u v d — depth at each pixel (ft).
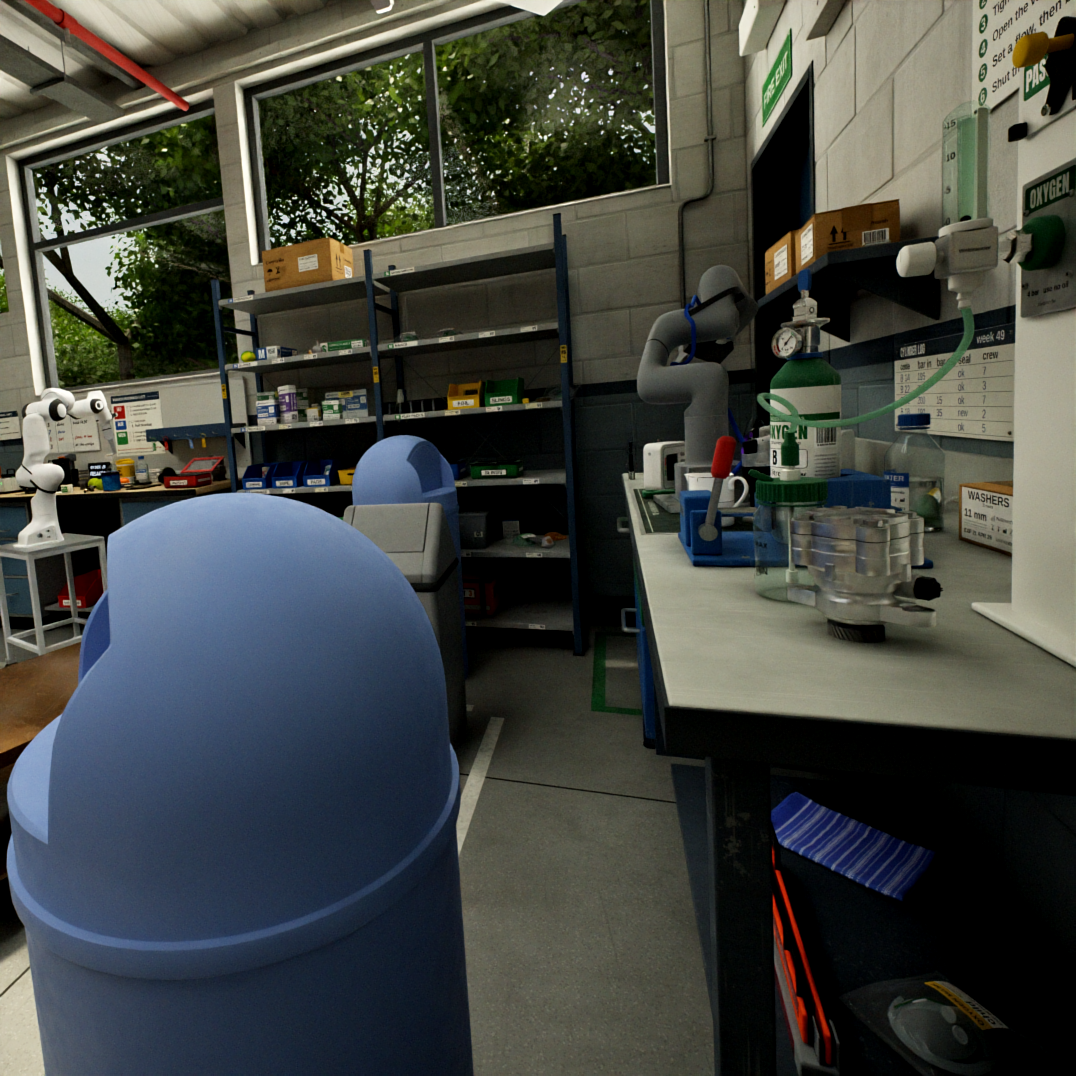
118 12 10.901
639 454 10.101
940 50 3.918
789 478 2.243
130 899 1.563
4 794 5.878
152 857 1.542
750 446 3.610
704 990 3.950
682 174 9.445
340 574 1.887
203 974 1.538
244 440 12.578
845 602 1.824
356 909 1.646
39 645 9.592
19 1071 3.786
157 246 31.786
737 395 9.520
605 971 4.138
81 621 11.105
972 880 3.531
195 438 13.025
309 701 1.632
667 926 4.452
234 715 1.570
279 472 11.342
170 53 12.188
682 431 9.838
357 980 1.686
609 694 8.074
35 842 1.687
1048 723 1.340
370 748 1.698
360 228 30.404
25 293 14.513
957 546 2.785
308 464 11.076
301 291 10.398
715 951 1.672
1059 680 1.520
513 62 19.305
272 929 1.573
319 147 25.675
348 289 10.523
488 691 8.444
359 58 11.341
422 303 11.103
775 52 7.449
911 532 1.789
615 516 10.340
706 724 1.527
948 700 1.468
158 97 12.527
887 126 4.672
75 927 1.630
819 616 2.071
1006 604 1.973
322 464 11.547
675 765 4.866
